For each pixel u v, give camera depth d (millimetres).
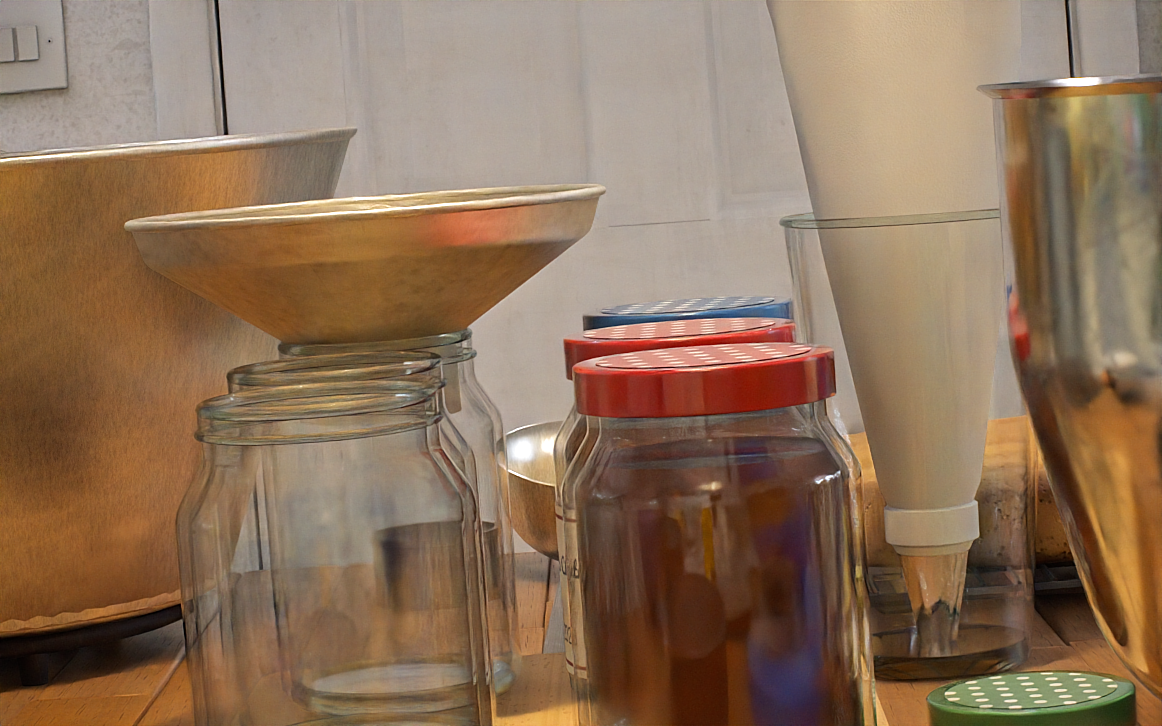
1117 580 562
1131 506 546
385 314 884
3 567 1077
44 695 1087
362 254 856
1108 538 559
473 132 2699
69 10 2732
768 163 2701
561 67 2699
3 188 1030
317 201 987
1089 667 1001
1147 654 562
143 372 1084
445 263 867
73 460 1076
